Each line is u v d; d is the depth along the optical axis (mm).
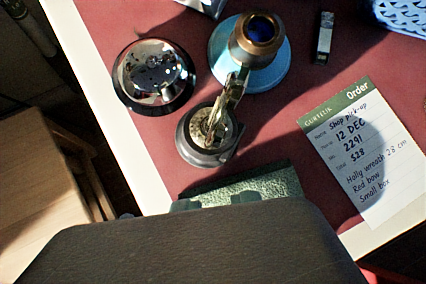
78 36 396
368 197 393
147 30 403
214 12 399
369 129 406
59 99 1071
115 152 380
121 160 379
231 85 223
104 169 1100
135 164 379
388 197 395
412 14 388
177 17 409
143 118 387
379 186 396
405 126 410
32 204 630
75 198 637
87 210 641
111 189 1092
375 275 609
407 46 426
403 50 425
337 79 412
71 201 636
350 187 393
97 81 390
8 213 625
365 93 412
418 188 399
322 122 402
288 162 391
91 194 953
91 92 387
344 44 420
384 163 401
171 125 388
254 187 363
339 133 402
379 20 414
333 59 416
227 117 342
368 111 409
